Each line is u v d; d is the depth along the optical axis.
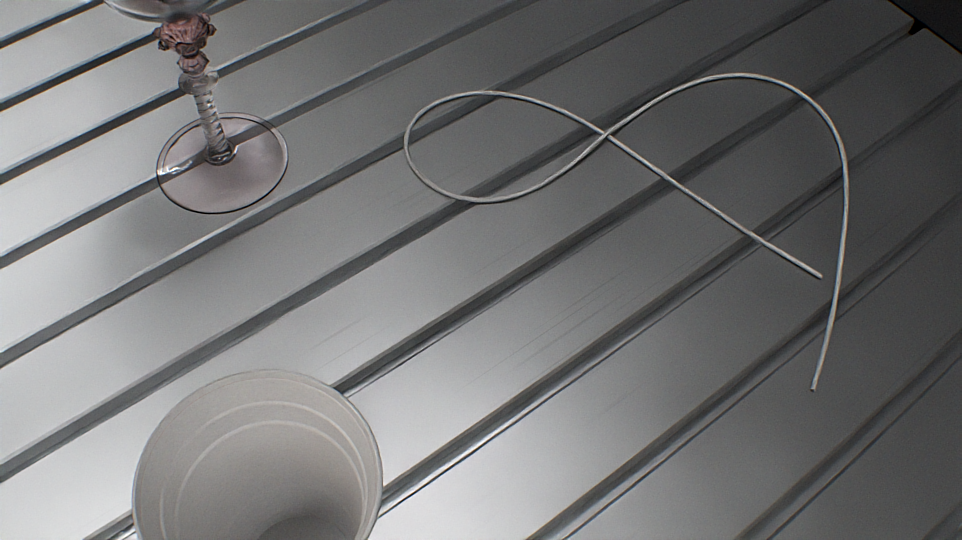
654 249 0.459
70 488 0.374
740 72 0.539
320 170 0.481
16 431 0.387
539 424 0.401
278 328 0.424
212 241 0.457
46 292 0.430
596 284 0.445
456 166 0.486
